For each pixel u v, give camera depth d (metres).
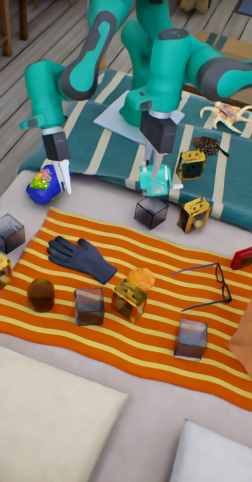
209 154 1.947
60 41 3.477
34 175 1.772
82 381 1.187
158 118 1.210
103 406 1.159
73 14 3.757
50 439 1.065
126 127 1.988
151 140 1.259
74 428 1.096
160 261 1.580
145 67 1.836
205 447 1.116
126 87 2.200
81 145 1.902
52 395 1.130
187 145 1.978
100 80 2.217
